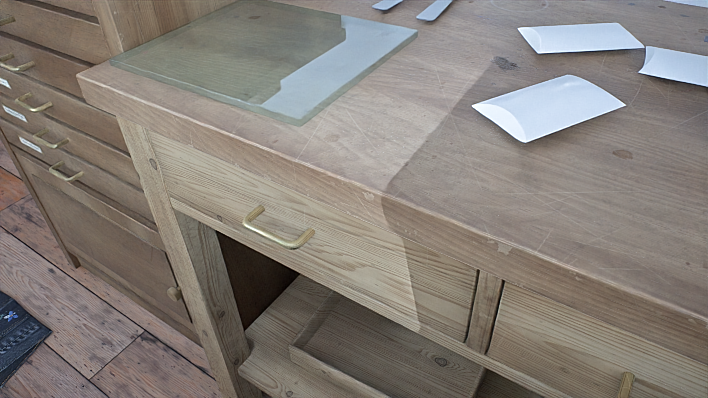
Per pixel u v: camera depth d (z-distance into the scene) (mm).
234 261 1038
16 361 1221
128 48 680
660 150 446
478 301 450
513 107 473
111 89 574
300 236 526
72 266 1466
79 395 1152
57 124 947
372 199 423
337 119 503
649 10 703
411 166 440
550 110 470
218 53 635
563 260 350
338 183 437
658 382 384
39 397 1150
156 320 1309
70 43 748
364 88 551
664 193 401
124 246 1097
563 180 418
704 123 477
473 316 466
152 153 646
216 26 706
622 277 337
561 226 376
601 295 344
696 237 362
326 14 726
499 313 443
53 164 1082
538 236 369
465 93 535
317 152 461
